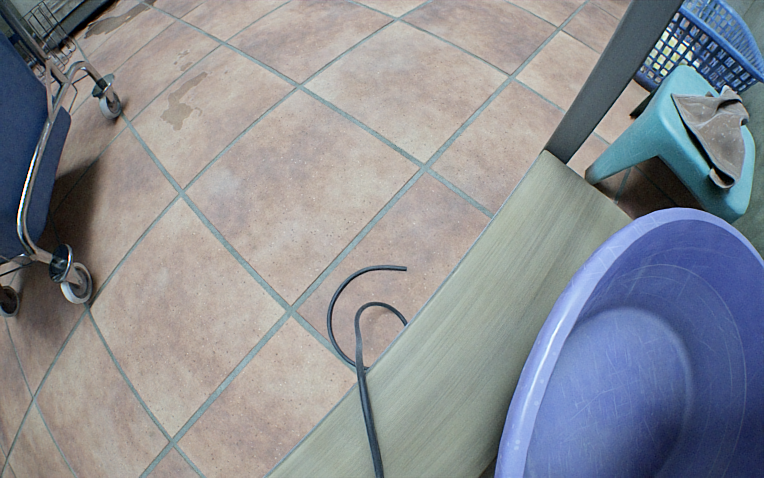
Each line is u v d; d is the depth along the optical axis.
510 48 0.638
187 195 0.519
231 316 0.447
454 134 0.552
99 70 0.688
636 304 0.236
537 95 0.589
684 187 0.516
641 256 0.180
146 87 0.631
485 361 0.238
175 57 0.664
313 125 0.560
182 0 0.786
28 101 0.322
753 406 0.135
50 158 0.396
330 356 0.428
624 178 0.523
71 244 0.489
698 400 0.195
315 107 0.575
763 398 0.128
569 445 0.205
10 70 0.260
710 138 0.292
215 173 0.531
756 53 0.362
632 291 0.221
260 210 0.505
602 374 0.224
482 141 0.545
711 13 0.704
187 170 0.537
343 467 0.210
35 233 0.357
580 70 0.622
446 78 0.599
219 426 0.389
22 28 0.251
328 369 0.422
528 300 0.253
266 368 0.422
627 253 0.161
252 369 0.421
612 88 0.202
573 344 0.235
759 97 0.437
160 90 0.621
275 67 0.621
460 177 0.521
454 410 0.225
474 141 0.545
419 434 0.219
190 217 0.504
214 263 0.475
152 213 0.508
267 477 0.206
